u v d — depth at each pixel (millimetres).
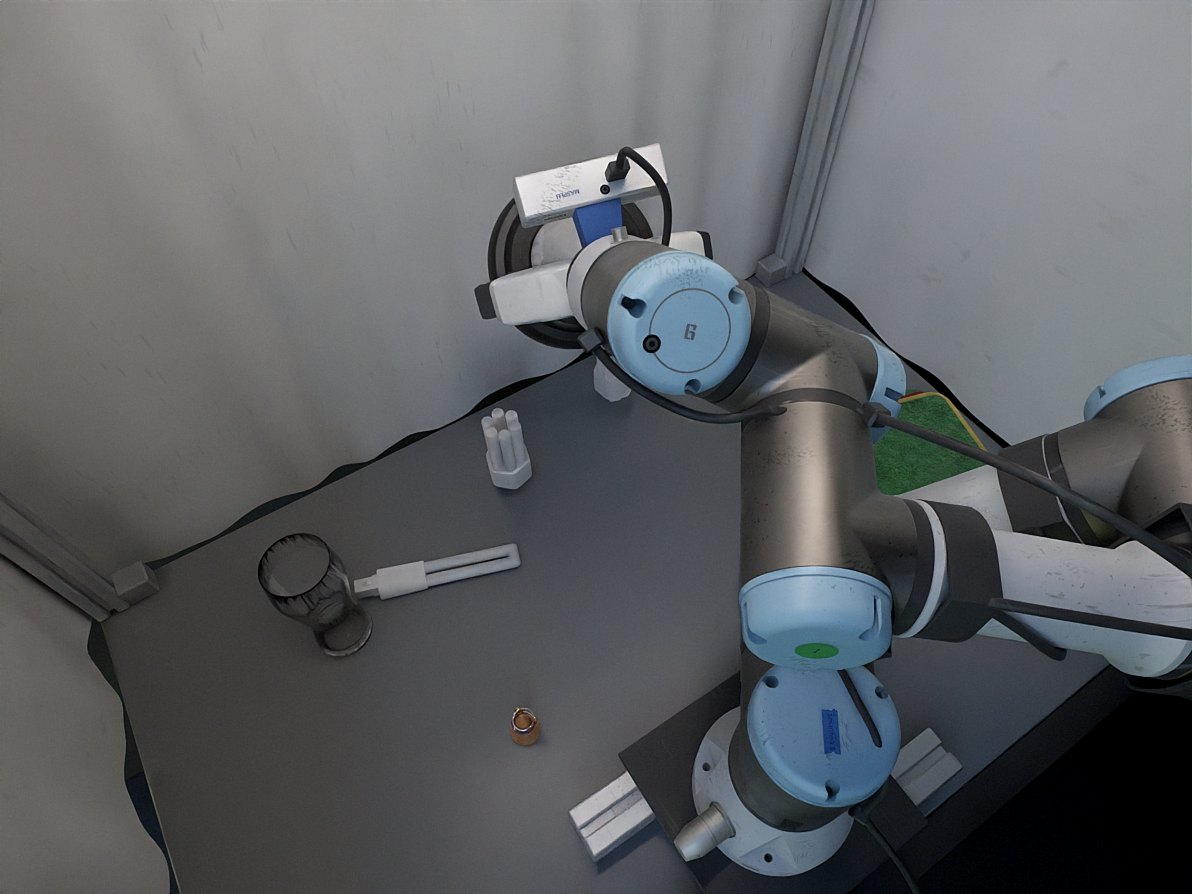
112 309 590
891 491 840
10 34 440
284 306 671
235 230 600
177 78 502
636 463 870
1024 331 791
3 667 566
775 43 768
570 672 736
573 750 697
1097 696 724
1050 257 728
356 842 656
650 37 687
